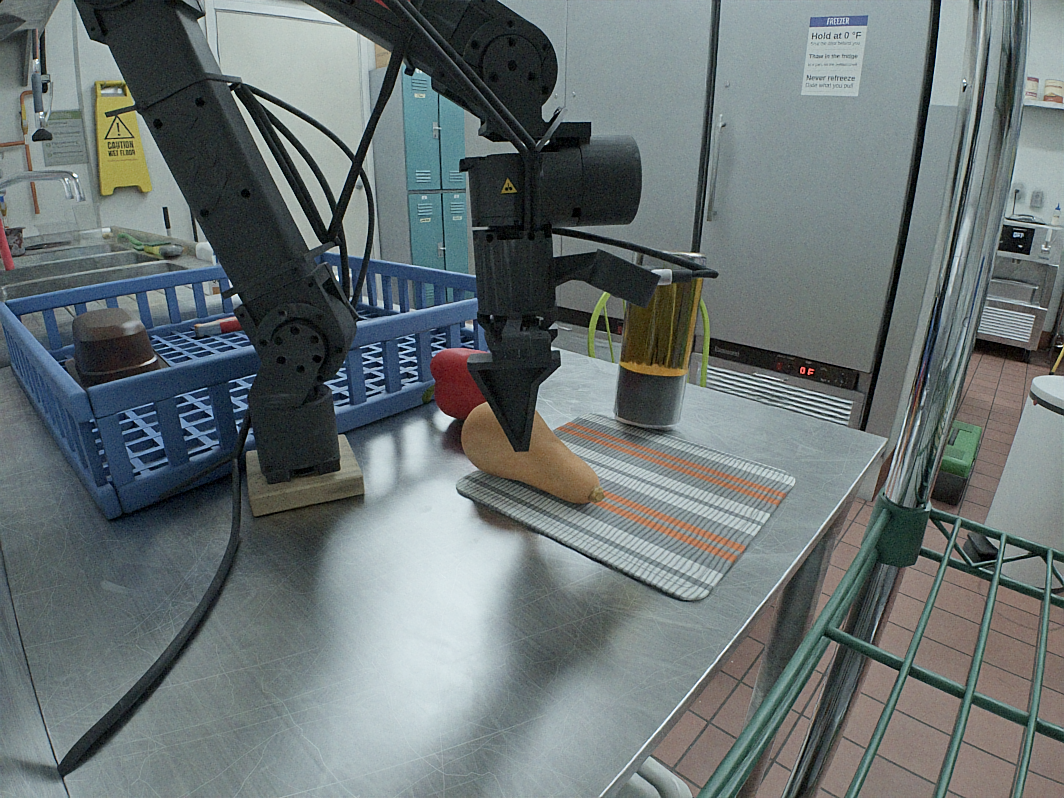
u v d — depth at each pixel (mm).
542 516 411
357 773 231
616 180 380
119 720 243
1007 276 3810
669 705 267
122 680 265
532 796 224
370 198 445
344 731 250
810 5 1737
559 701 269
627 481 459
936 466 304
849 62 1717
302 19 3520
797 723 1199
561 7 2364
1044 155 3727
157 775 220
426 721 257
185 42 312
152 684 265
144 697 258
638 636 309
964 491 2118
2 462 468
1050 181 3751
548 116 2577
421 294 851
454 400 534
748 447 525
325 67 3736
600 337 2764
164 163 3193
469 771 234
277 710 258
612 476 467
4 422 549
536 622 318
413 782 228
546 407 608
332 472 436
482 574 356
